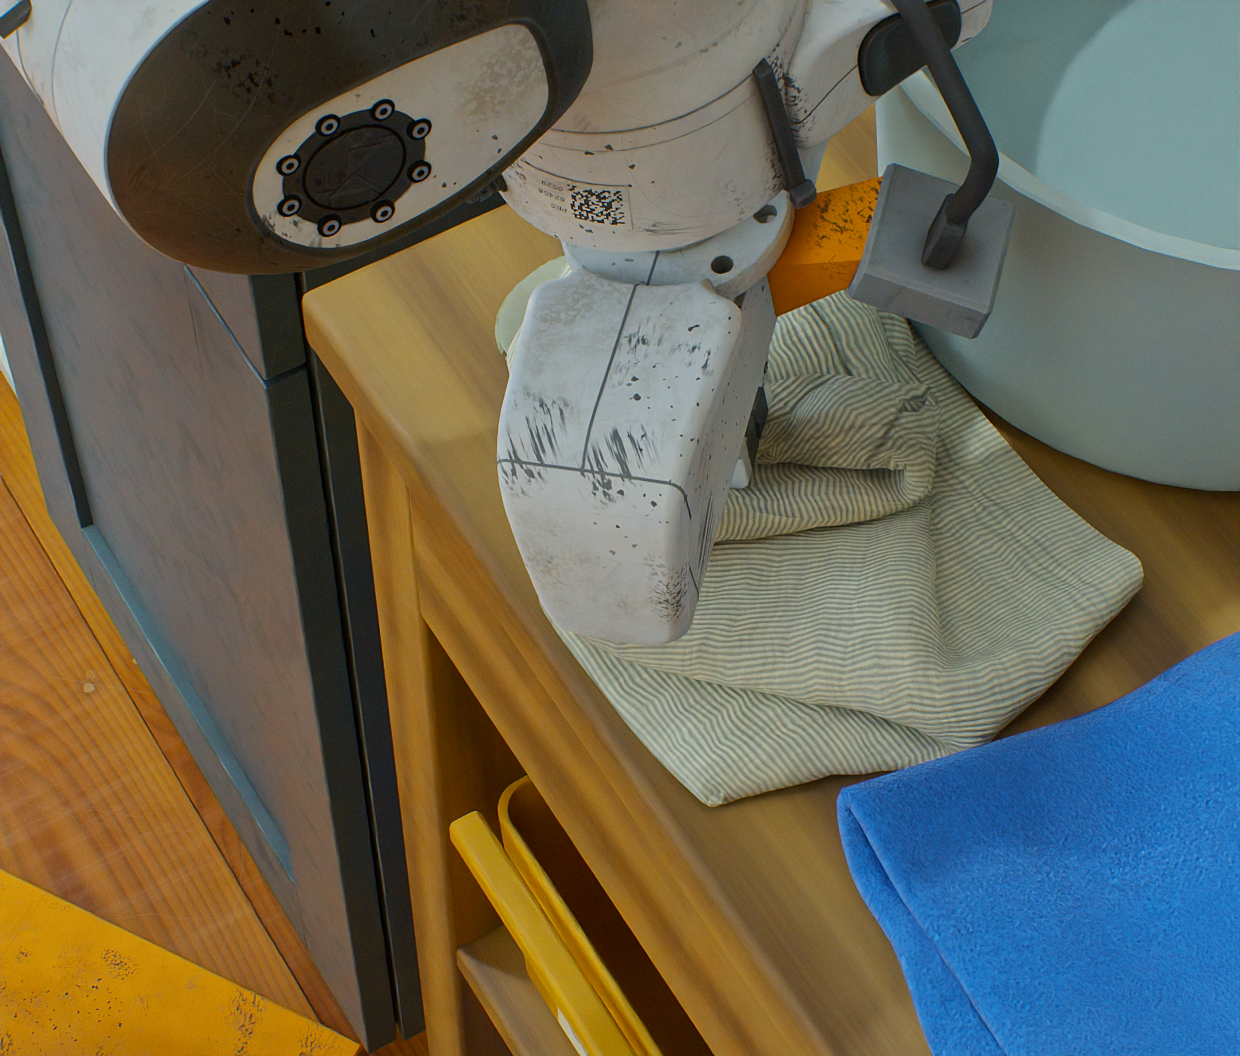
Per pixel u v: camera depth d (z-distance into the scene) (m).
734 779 0.820
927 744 0.830
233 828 1.713
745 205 0.718
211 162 0.609
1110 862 0.796
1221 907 0.787
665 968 0.919
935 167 0.833
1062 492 0.890
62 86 0.625
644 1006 1.204
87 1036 1.623
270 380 1.084
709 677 0.834
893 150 0.867
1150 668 0.853
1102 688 0.849
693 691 0.841
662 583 0.746
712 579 0.850
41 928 1.661
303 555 1.173
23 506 1.846
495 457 0.896
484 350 0.921
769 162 0.713
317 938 1.525
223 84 0.600
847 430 0.860
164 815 1.718
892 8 0.713
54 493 1.682
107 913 1.680
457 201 0.643
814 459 0.865
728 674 0.829
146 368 1.314
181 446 1.319
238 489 1.205
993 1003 0.762
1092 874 0.793
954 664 0.823
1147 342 0.823
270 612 1.257
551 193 0.711
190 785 1.730
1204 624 0.862
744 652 0.828
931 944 0.773
